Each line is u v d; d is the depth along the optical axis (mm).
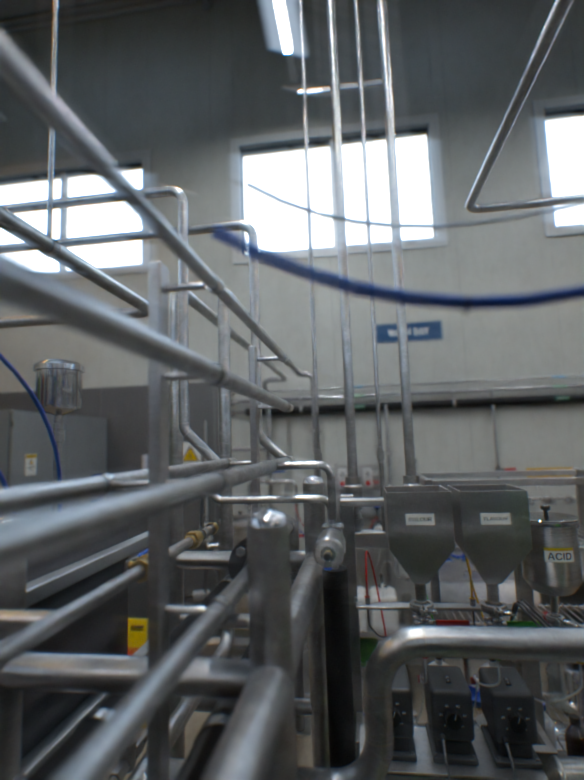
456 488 1286
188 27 4683
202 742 592
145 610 4100
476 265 4018
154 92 4656
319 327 4154
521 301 405
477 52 4225
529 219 3997
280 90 4462
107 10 4807
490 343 3930
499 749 1148
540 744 1312
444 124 4196
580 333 3837
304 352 4149
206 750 573
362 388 4041
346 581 1020
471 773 1111
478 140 4135
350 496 1461
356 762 840
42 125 4801
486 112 4153
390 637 851
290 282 4238
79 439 3832
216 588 1224
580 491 1996
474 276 4010
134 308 1638
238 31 4597
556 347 3852
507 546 1107
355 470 1600
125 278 4477
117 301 4463
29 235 1007
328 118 4361
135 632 3189
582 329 3838
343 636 998
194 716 3081
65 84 4816
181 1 4693
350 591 1429
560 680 2983
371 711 827
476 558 1129
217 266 4356
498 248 4007
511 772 1110
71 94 4792
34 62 4901
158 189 1367
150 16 4760
